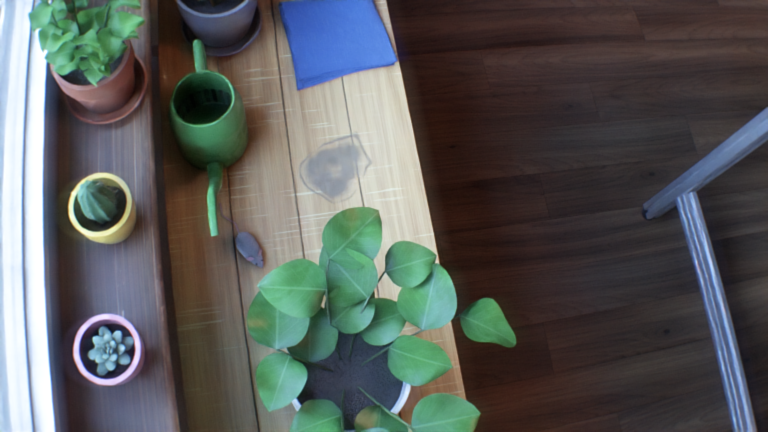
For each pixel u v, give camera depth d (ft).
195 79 2.853
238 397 2.773
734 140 4.500
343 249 2.388
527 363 5.424
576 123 6.174
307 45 3.300
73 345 2.252
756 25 6.908
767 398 5.559
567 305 5.617
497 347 5.438
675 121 6.331
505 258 5.682
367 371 2.527
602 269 5.755
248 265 2.954
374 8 3.403
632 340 5.587
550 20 6.512
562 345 5.504
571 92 6.274
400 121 3.256
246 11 3.012
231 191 3.049
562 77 6.315
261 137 3.147
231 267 2.942
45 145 2.435
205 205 3.014
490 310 2.442
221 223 2.997
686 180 5.232
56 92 2.541
